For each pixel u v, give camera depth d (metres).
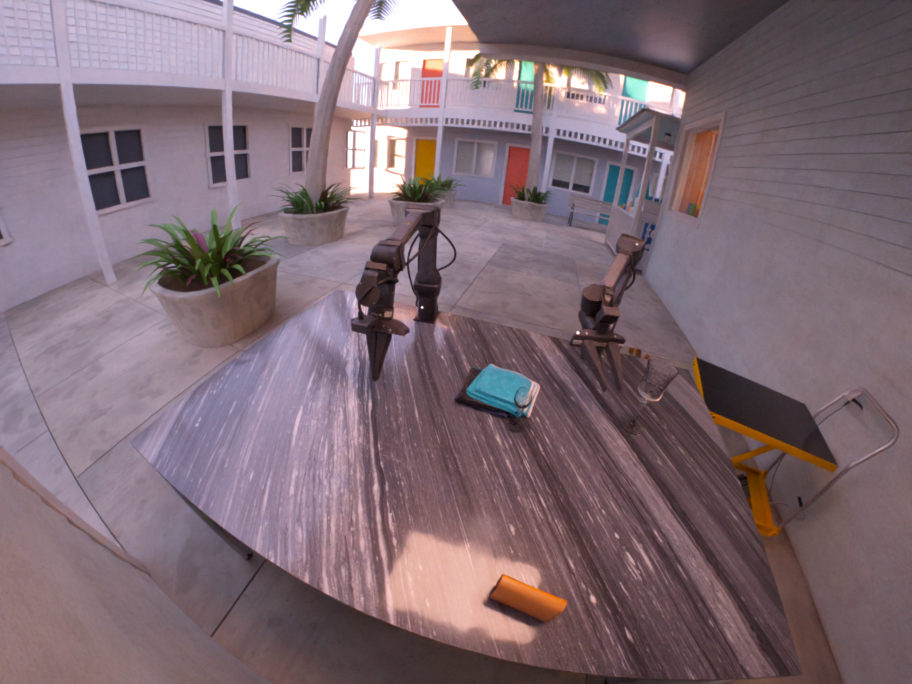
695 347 2.618
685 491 0.556
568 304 3.237
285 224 4.231
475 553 0.456
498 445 0.674
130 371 1.604
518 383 0.820
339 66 3.341
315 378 0.804
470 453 0.649
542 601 0.326
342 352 0.920
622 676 0.266
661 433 0.719
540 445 0.680
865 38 0.537
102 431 1.140
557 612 0.317
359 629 0.759
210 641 0.554
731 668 0.235
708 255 2.590
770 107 1.462
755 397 1.017
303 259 3.806
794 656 0.214
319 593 0.842
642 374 0.954
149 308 2.398
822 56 0.845
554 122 7.344
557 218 9.071
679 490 0.560
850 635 0.418
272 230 5.243
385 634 0.758
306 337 0.970
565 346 1.067
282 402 0.710
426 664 0.684
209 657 0.447
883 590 0.392
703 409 0.807
